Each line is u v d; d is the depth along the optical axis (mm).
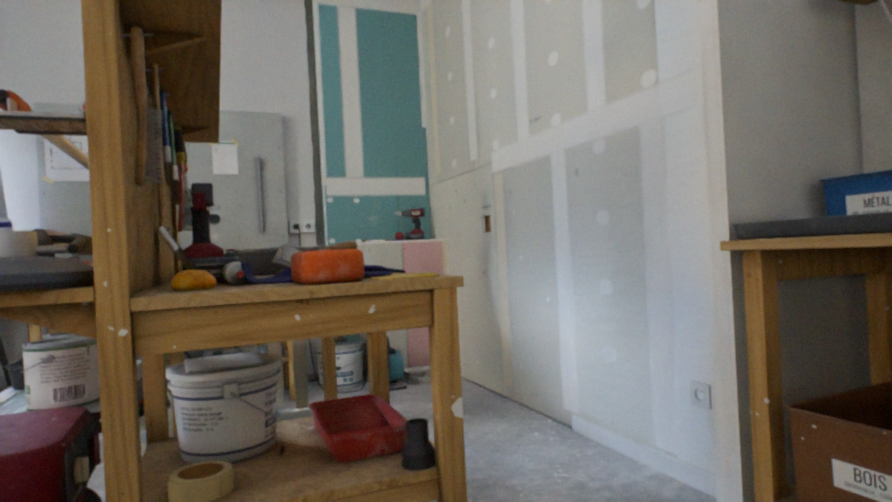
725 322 1287
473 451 2377
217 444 1161
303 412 2148
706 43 1300
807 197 1364
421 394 3387
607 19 2233
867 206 1244
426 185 4166
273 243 3755
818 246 1042
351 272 1029
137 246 1115
